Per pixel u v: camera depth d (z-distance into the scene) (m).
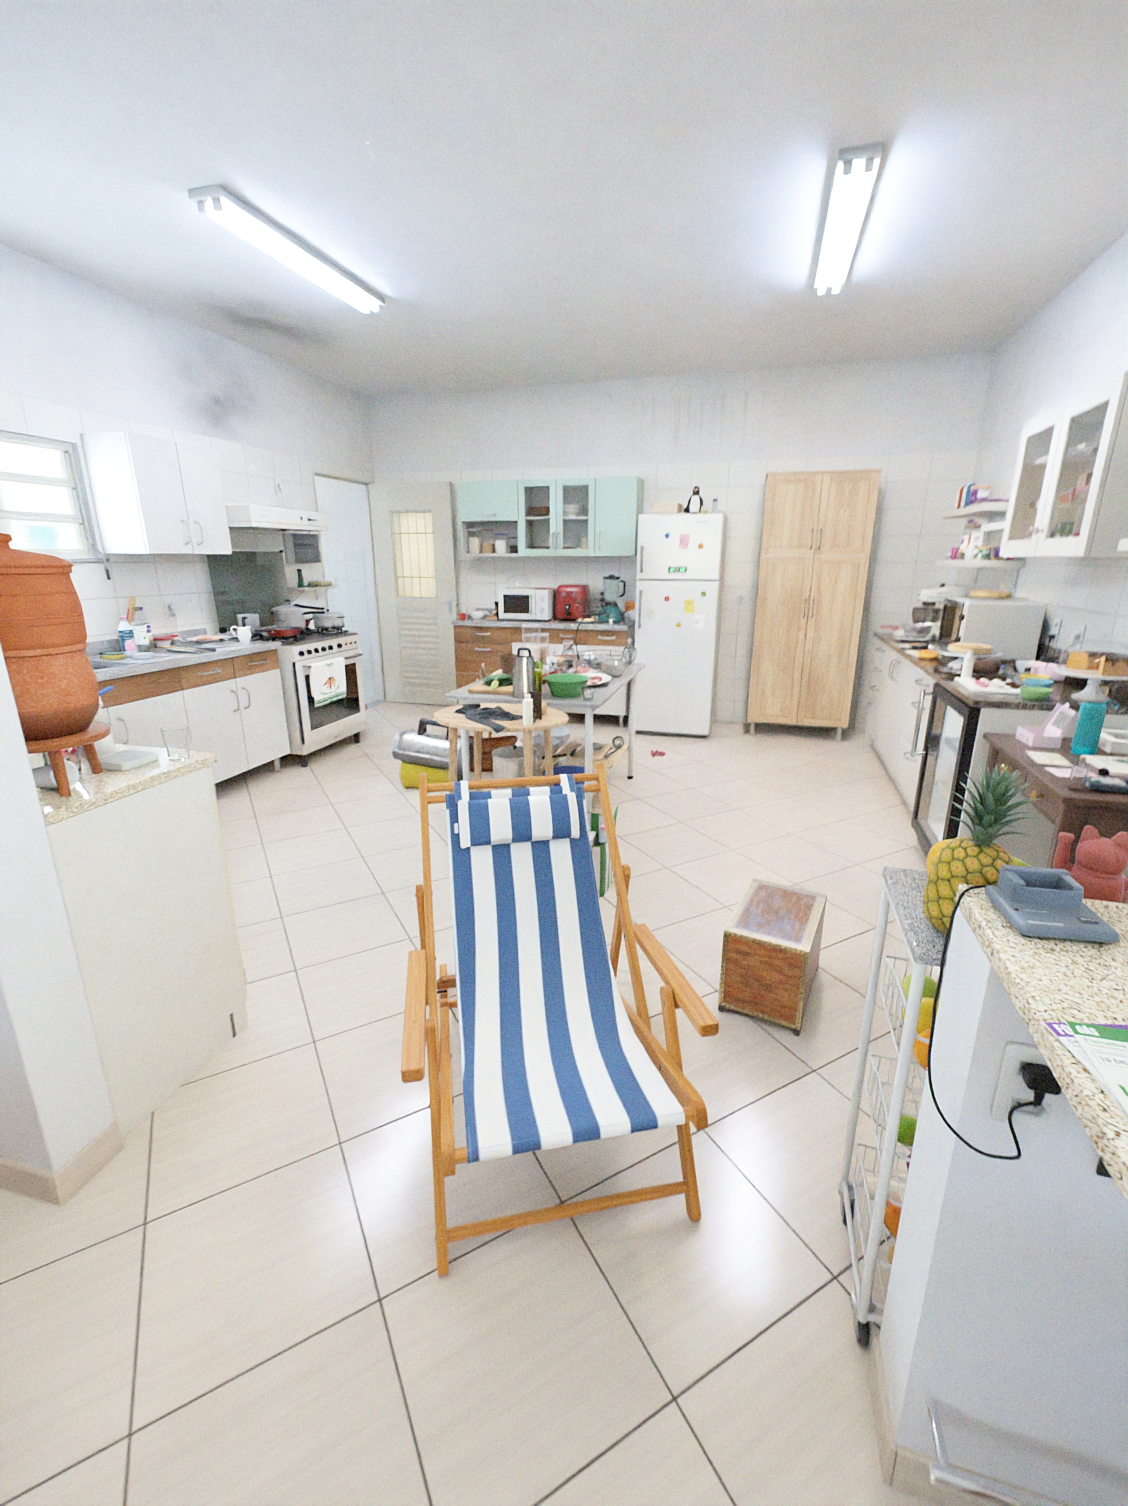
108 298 3.709
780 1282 1.376
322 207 2.815
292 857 3.289
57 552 3.583
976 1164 0.896
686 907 2.826
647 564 5.134
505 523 6.037
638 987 1.817
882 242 3.120
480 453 5.945
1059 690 2.800
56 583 1.478
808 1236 1.468
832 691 5.238
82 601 3.686
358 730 5.223
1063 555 2.655
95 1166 1.612
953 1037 0.929
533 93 2.124
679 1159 1.650
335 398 5.641
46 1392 1.205
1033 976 0.748
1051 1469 0.998
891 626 4.902
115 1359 1.251
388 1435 1.141
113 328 3.747
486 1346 1.265
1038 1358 0.952
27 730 1.490
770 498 4.972
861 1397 1.194
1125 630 2.750
